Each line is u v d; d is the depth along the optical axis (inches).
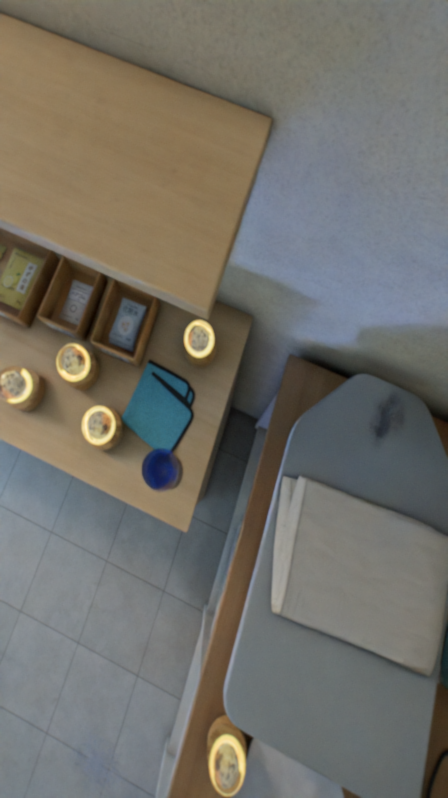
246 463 61.27
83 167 13.16
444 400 27.76
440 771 23.94
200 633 52.81
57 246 12.57
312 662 21.92
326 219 17.06
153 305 27.19
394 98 11.55
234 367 27.98
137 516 59.26
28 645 55.04
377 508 23.63
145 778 51.43
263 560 23.17
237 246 21.87
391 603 22.05
